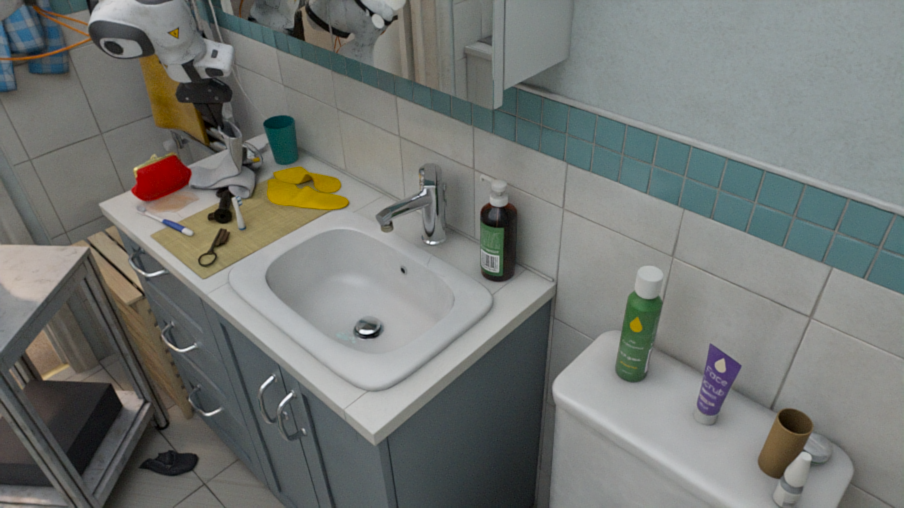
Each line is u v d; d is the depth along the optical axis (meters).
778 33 0.742
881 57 0.683
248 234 1.346
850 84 0.716
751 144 0.826
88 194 1.982
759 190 0.842
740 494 0.873
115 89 1.914
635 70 0.890
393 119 1.310
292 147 1.553
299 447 1.305
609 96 0.939
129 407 1.891
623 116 0.932
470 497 1.335
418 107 1.237
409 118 1.272
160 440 1.978
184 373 1.761
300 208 1.417
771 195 0.831
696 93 0.845
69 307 2.075
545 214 1.136
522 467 1.491
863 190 0.759
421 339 1.075
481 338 1.091
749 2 0.748
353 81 1.343
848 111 0.730
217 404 1.656
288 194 1.459
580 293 1.170
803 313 0.880
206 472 1.884
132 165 2.046
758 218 0.859
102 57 1.852
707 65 0.817
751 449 0.927
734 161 0.845
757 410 0.981
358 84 1.336
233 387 1.450
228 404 1.568
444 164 1.265
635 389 1.020
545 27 0.879
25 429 1.420
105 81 1.884
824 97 0.740
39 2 1.648
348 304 1.339
